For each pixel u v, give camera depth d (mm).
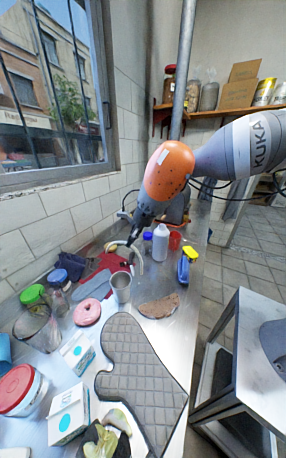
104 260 751
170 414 300
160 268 704
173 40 1102
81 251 715
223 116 1506
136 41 733
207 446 725
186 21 626
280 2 1073
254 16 1152
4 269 442
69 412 263
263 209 3648
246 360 457
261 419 370
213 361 910
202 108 1419
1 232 413
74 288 600
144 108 953
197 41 1359
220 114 1422
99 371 364
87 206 697
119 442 249
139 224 432
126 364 369
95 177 700
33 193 468
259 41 1196
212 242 2274
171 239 788
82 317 470
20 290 495
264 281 1641
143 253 775
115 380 344
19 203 436
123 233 997
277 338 452
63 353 325
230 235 2081
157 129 1226
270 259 1975
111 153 828
